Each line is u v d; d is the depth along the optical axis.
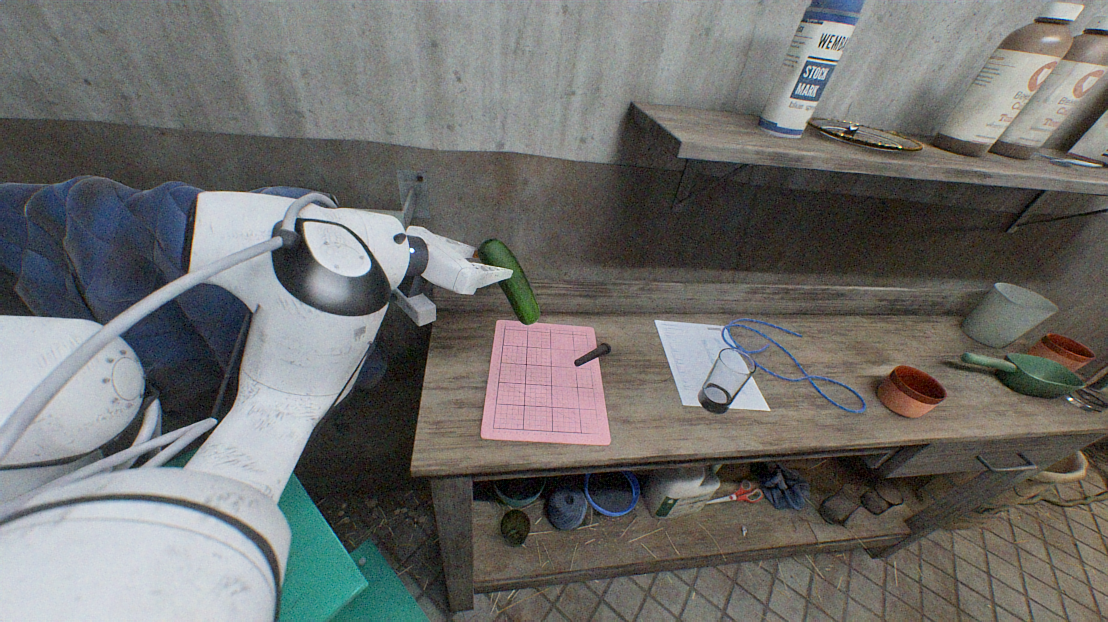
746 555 1.182
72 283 0.609
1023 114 0.655
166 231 0.552
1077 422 0.844
